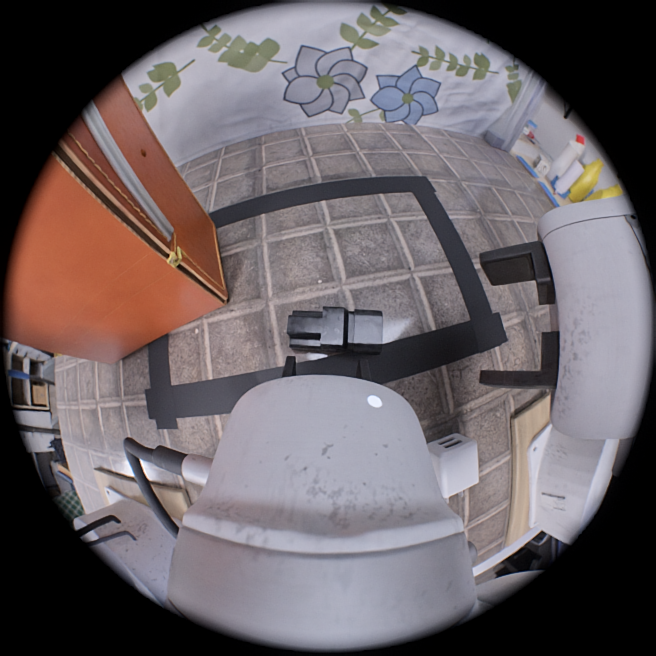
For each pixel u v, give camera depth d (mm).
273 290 166
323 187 192
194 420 142
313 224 180
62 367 150
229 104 162
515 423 127
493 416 137
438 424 139
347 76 153
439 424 139
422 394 145
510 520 102
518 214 190
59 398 138
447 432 137
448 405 142
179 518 110
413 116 220
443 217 182
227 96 149
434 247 174
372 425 54
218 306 152
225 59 94
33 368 854
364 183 193
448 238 176
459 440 119
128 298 91
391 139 219
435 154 213
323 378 70
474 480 100
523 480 110
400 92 177
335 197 188
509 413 136
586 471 52
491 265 61
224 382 149
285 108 193
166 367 152
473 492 121
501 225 183
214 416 143
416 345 153
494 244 176
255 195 193
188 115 152
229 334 158
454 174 202
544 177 424
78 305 66
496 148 235
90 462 120
